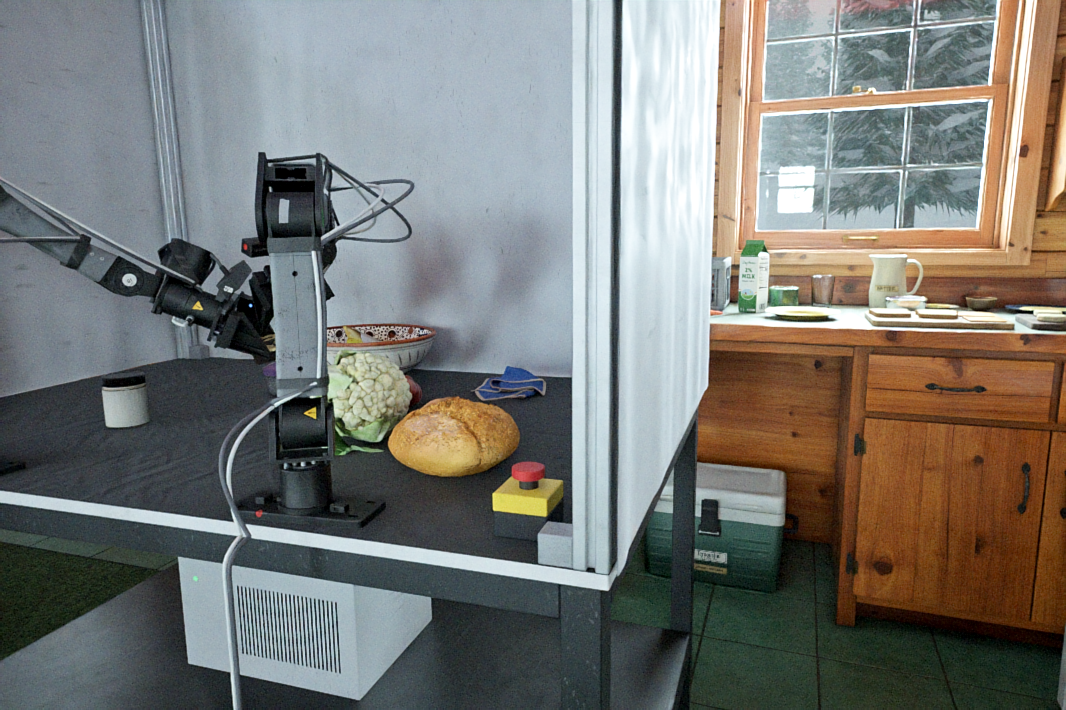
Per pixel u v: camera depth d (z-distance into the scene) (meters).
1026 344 1.883
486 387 1.634
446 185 1.804
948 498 2.020
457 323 1.855
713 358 2.775
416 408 1.494
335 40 1.832
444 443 1.037
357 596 1.470
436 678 1.568
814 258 2.588
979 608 2.042
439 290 1.855
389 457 1.177
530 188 1.735
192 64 1.977
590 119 0.705
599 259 0.717
